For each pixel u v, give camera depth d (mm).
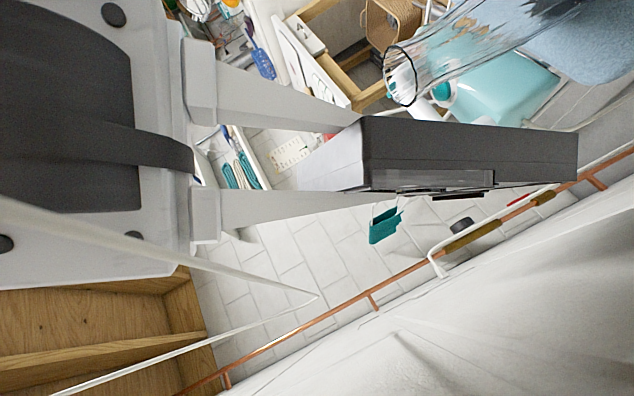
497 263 312
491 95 349
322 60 1229
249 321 1470
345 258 1443
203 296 1601
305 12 1397
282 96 106
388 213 1031
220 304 1553
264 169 1803
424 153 108
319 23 1565
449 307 179
